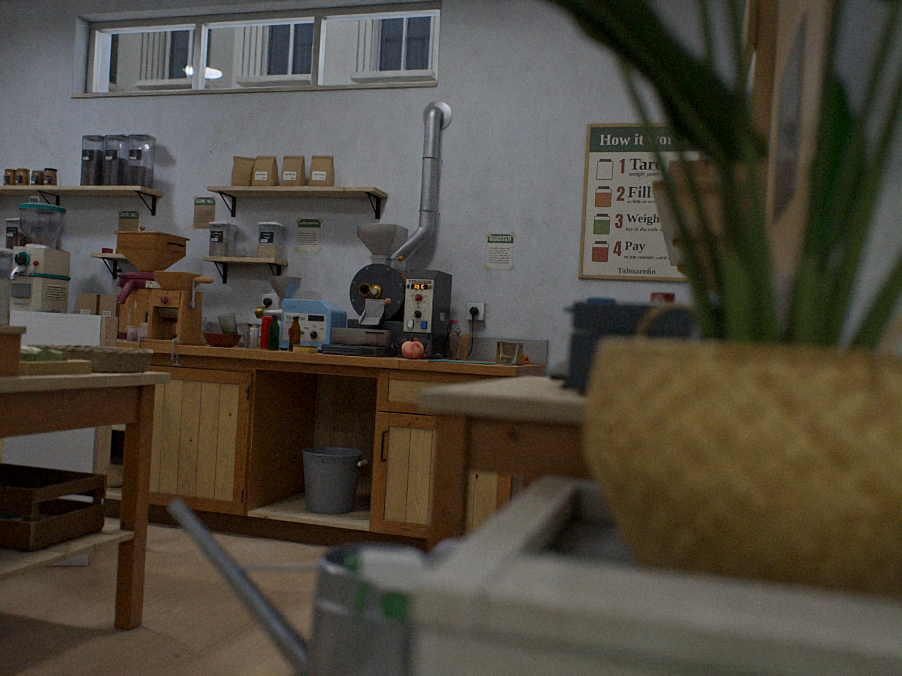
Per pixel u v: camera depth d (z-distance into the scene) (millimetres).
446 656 580
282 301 4058
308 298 4392
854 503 614
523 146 4089
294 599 2921
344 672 968
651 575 632
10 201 4934
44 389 2105
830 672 509
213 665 2311
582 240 3990
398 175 4265
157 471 3856
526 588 580
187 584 3023
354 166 4333
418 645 586
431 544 1148
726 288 788
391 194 4274
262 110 4486
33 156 4894
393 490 3536
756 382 640
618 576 624
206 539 1082
